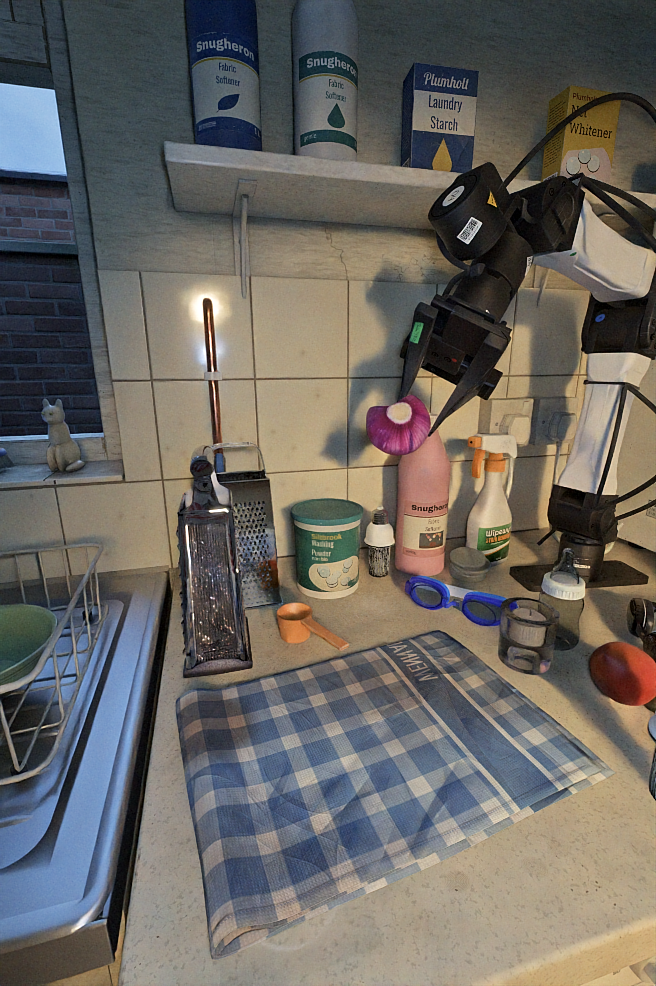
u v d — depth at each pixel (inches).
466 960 10.30
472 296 17.79
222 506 18.42
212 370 26.72
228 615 19.49
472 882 11.85
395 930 10.86
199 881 11.91
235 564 19.08
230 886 11.09
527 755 15.37
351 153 22.83
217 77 20.37
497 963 10.25
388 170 21.36
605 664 16.98
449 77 23.78
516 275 18.21
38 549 23.68
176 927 10.94
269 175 20.62
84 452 31.86
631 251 22.11
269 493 24.15
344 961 10.30
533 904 11.36
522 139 29.05
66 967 11.15
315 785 14.37
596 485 25.25
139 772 16.13
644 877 11.95
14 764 14.32
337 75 21.48
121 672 20.14
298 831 12.95
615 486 25.97
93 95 23.08
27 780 15.18
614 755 15.68
